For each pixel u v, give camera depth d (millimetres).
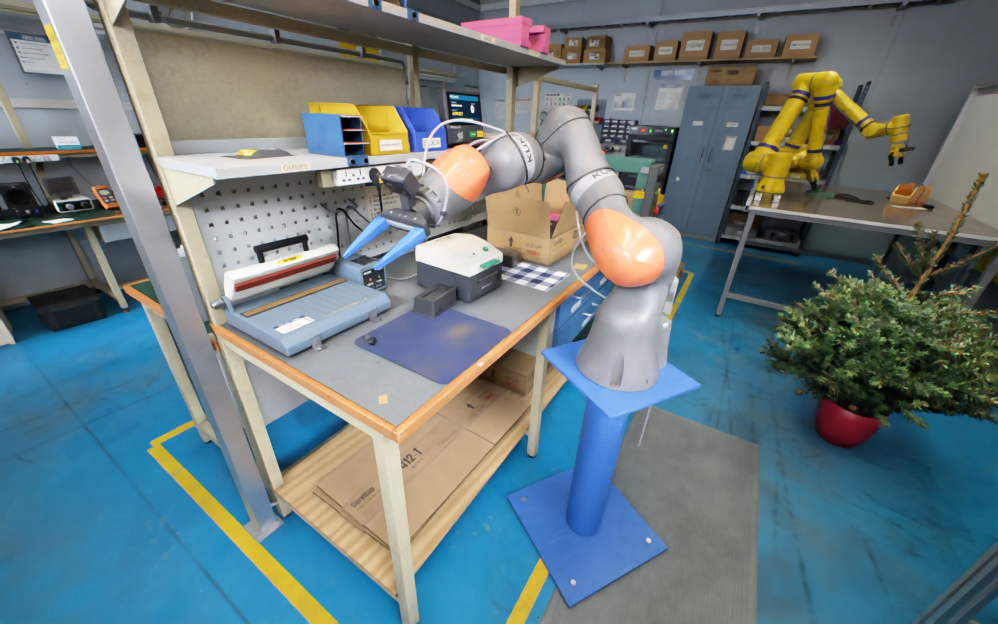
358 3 882
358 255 1307
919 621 1097
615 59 5261
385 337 1028
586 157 1003
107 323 2669
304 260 1114
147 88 811
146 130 830
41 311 2479
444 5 5393
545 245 1548
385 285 1308
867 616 1230
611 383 1042
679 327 2918
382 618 1177
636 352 1006
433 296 1153
